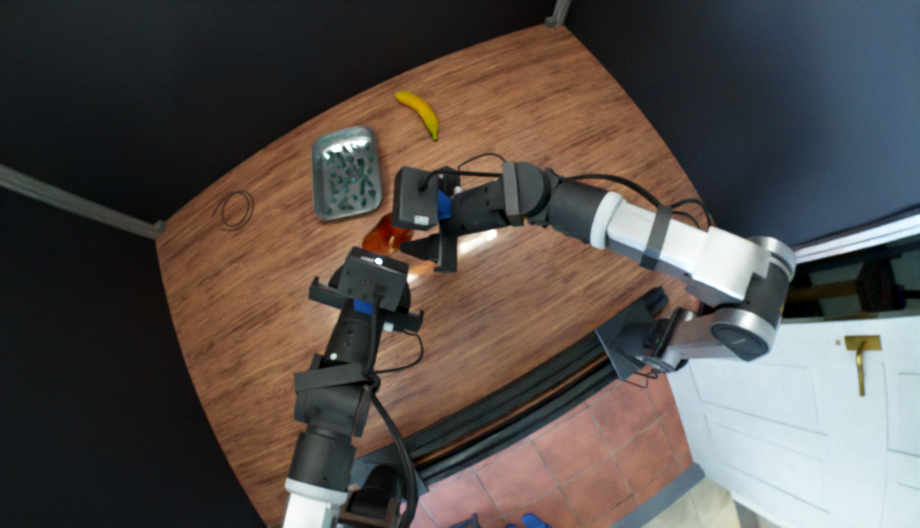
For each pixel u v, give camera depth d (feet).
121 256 1.733
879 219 0.817
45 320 0.901
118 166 1.461
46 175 1.009
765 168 1.515
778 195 1.496
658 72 1.972
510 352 2.045
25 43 0.436
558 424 4.203
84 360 1.097
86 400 0.995
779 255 0.619
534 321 2.081
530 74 2.457
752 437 2.544
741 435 2.742
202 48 1.274
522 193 1.035
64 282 1.122
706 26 1.364
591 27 2.297
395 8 1.799
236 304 2.111
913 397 0.677
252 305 2.110
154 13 0.898
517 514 3.928
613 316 1.935
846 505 1.088
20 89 0.552
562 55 2.507
